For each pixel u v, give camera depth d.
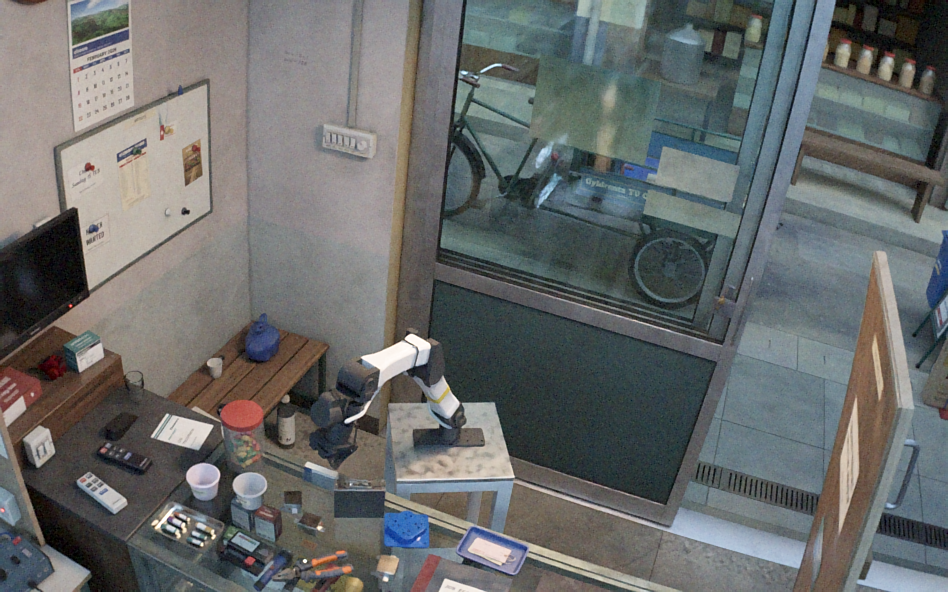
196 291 3.058
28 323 1.931
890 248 5.976
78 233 2.040
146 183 2.564
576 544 3.132
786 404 4.070
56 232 1.956
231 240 3.205
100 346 2.185
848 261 5.660
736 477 3.560
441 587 1.776
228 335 3.379
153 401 2.227
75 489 1.885
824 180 6.690
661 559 3.092
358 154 2.907
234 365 3.178
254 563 1.777
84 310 2.442
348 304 3.287
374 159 2.937
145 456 2.002
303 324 3.430
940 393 4.097
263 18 2.836
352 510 1.943
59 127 2.117
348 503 1.928
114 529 1.800
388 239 3.072
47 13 1.928
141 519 1.844
